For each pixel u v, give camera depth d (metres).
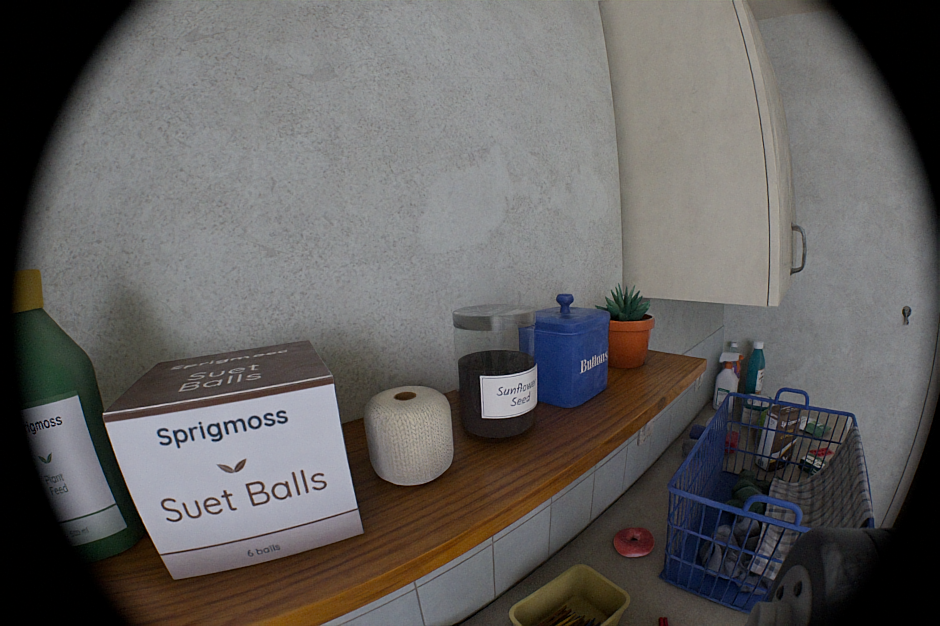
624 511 0.774
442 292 0.439
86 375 0.136
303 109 0.305
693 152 0.561
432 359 0.439
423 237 0.414
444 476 0.267
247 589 0.141
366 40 0.332
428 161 0.406
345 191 0.347
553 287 0.577
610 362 0.515
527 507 0.242
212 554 0.146
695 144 0.554
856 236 0.900
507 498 0.236
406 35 0.362
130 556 0.134
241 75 0.258
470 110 0.437
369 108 0.350
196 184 0.252
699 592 0.484
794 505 0.349
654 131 0.611
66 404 0.119
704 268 0.586
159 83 0.208
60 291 0.177
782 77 0.979
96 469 0.131
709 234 0.568
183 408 0.139
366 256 0.371
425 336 0.429
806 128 0.968
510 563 0.574
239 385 0.165
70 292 0.184
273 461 0.167
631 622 0.465
